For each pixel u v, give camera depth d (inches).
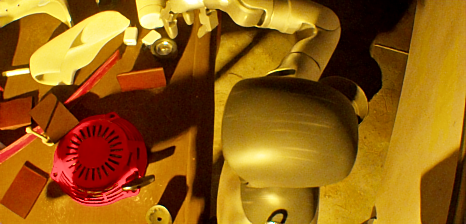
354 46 78.29
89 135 31.96
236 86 15.76
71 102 33.78
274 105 14.21
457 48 36.07
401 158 43.29
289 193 19.24
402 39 79.55
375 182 65.49
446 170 29.27
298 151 13.75
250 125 14.25
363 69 76.04
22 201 29.74
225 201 21.79
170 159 32.17
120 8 39.57
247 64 76.55
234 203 20.79
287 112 13.97
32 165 31.82
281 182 14.75
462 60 33.68
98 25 35.89
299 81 14.97
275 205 19.53
